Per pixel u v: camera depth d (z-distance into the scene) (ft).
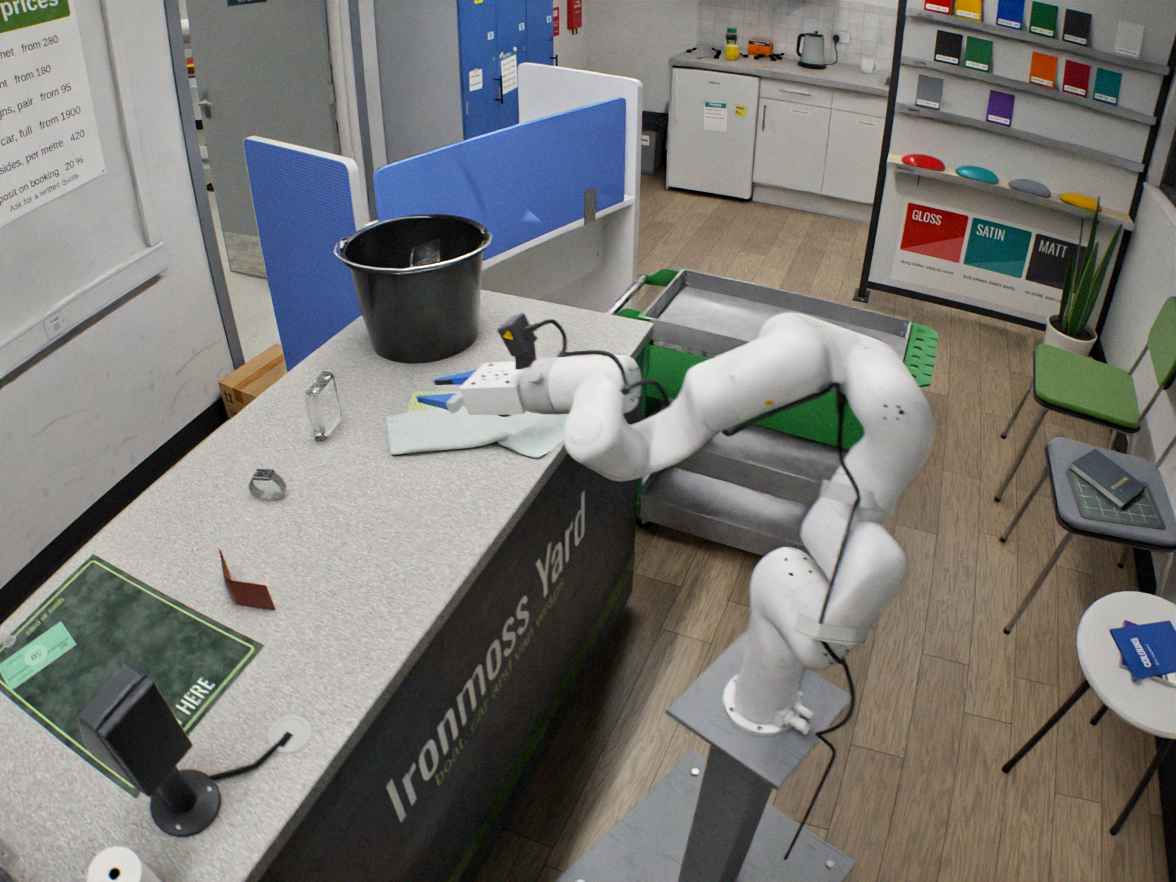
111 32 6.683
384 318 5.301
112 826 2.704
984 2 9.513
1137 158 9.704
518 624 4.915
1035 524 8.537
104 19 6.598
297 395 5.226
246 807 2.861
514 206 8.210
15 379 6.939
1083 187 10.363
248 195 12.751
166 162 8.127
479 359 5.564
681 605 7.735
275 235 7.831
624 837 5.749
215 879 2.585
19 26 5.787
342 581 3.892
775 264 14.022
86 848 2.604
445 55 10.671
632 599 7.804
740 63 15.080
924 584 7.868
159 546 4.052
